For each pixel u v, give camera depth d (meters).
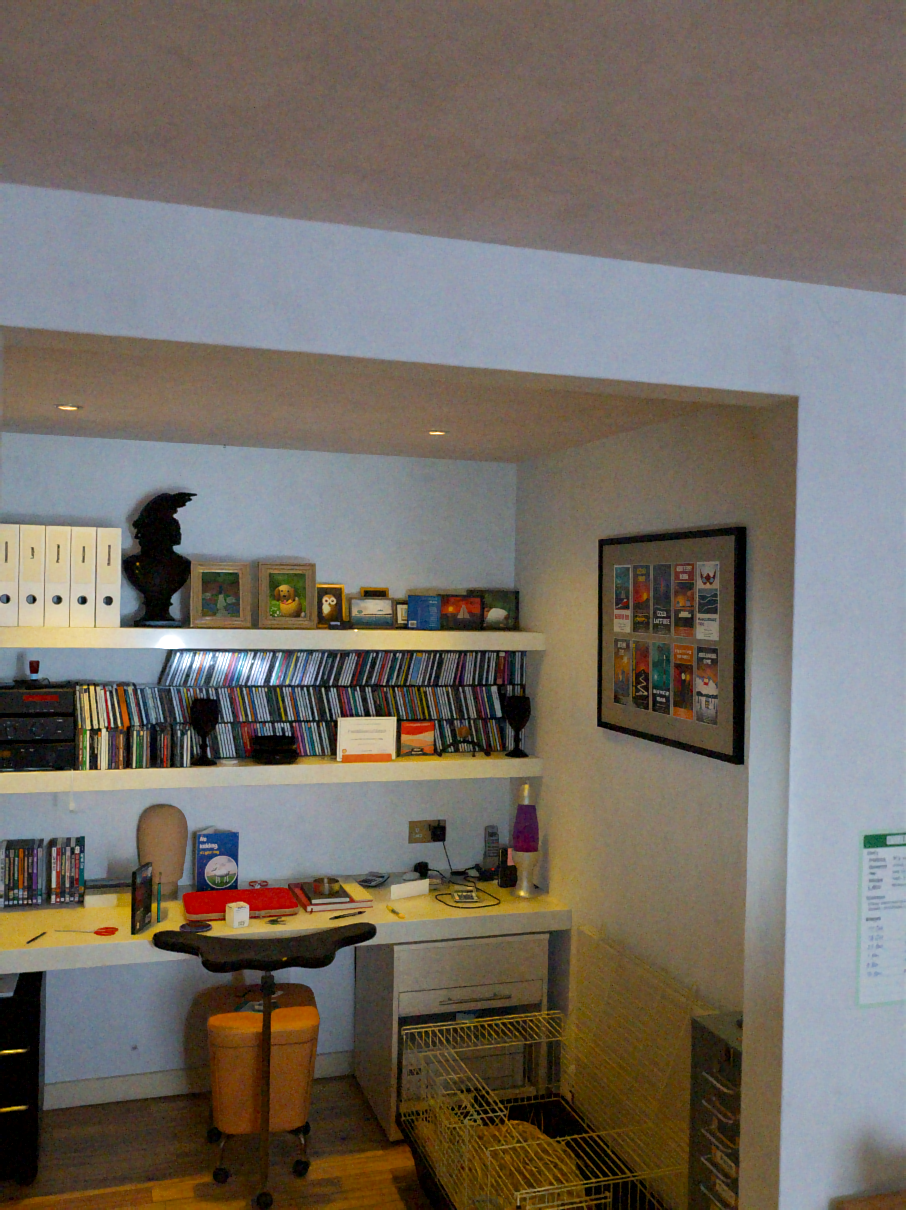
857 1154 1.847
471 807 4.289
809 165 1.305
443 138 1.250
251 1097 3.334
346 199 1.451
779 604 1.830
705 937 2.950
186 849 3.959
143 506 3.893
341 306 1.555
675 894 3.103
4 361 2.555
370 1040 3.899
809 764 1.806
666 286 1.711
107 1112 3.813
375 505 4.151
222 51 1.059
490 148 1.275
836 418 1.810
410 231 1.574
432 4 0.966
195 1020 3.979
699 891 2.982
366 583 4.145
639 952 3.298
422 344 1.592
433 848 4.244
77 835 3.844
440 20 0.993
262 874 4.044
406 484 4.187
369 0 0.962
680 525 3.112
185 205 1.487
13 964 3.216
